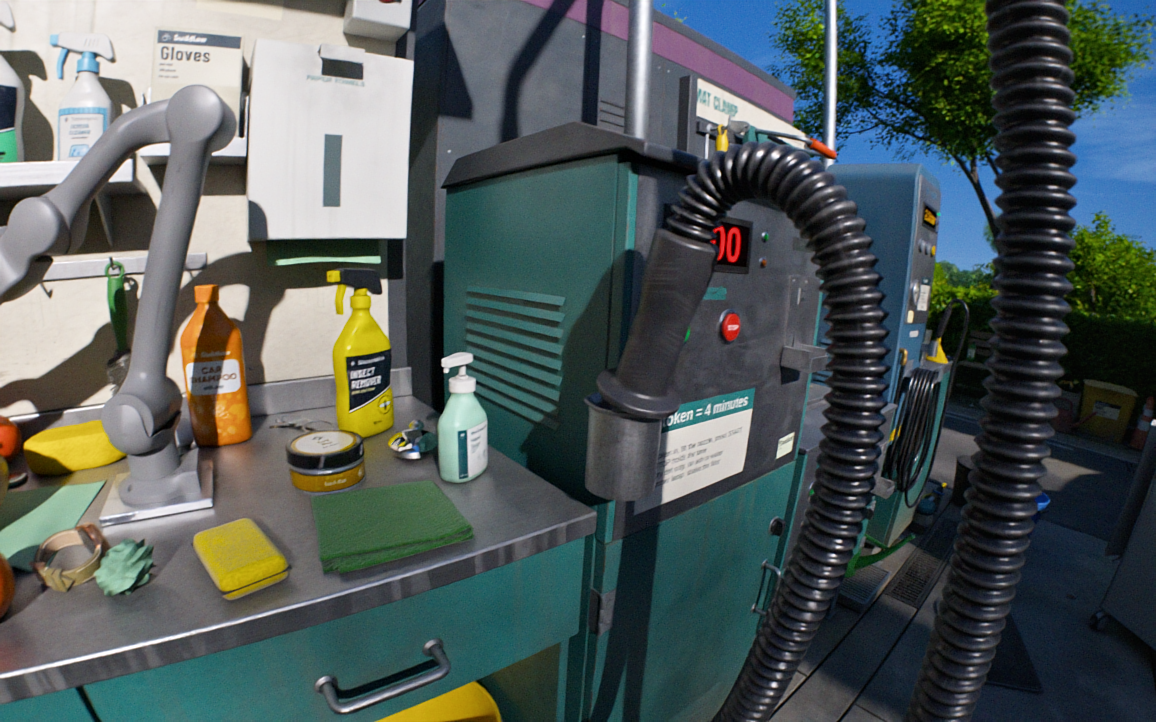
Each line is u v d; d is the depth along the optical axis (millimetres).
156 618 332
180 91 405
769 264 760
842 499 344
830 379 347
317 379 901
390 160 778
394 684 478
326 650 421
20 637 269
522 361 766
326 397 920
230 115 459
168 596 361
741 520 897
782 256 781
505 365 799
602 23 1308
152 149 575
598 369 630
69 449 539
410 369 1019
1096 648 1254
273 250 750
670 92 1534
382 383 792
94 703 288
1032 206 213
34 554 362
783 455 944
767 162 353
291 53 630
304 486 577
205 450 676
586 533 588
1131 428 3775
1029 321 224
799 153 343
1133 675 1098
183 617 340
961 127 10331
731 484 838
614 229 576
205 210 714
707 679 1012
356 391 750
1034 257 215
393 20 751
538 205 685
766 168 355
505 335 791
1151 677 1069
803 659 1421
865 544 1951
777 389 865
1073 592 1582
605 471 532
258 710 385
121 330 632
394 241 944
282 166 675
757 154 361
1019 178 214
